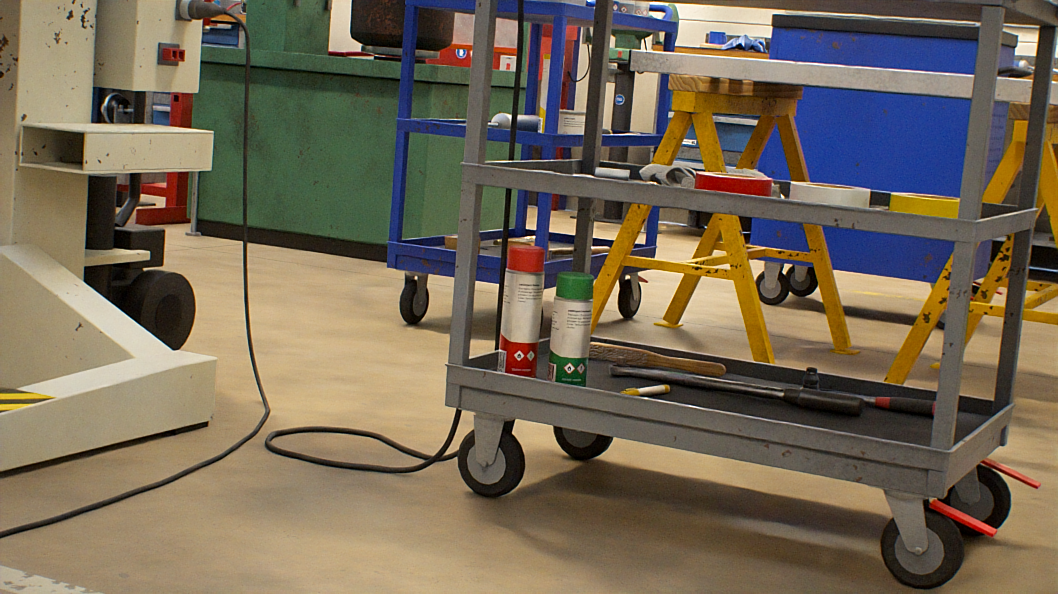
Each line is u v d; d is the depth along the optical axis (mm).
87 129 3236
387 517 2674
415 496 2817
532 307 2792
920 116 5367
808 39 5512
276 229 6172
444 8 4494
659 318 5161
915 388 2949
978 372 4634
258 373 3481
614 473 3098
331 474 2917
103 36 3481
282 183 6141
